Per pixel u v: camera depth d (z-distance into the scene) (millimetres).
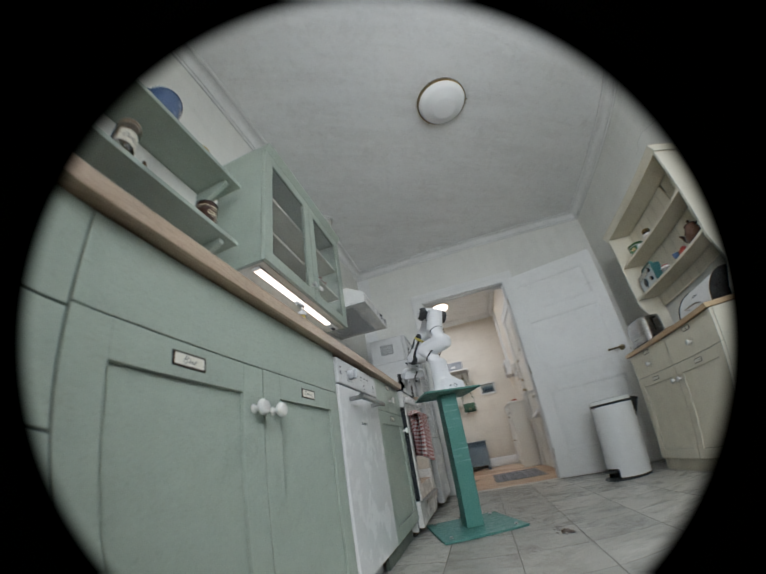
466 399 5524
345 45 1595
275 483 639
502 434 5180
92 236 376
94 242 378
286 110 1929
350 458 1025
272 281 1503
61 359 312
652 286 2019
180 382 487
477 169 2640
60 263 326
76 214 353
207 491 480
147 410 418
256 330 711
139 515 361
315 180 2529
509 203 3101
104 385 365
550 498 2025
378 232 3269
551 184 2892
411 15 1457
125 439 375
